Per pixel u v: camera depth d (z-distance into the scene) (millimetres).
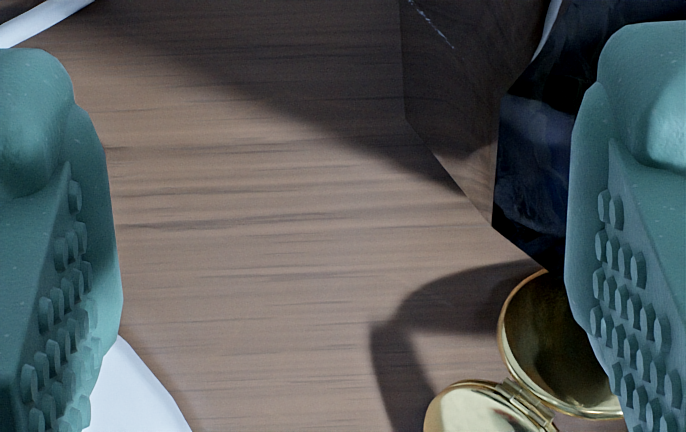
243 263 377
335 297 380
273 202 374
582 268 160
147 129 369
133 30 364
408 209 376
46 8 357
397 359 384
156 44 365
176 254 376
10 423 127
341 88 369
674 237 138
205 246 376
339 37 366
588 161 153
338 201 375
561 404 355
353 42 367
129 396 367
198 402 385
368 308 381
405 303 381
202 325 380
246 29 365
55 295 139
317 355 383
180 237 375
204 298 379
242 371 383
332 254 378
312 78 368
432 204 376
